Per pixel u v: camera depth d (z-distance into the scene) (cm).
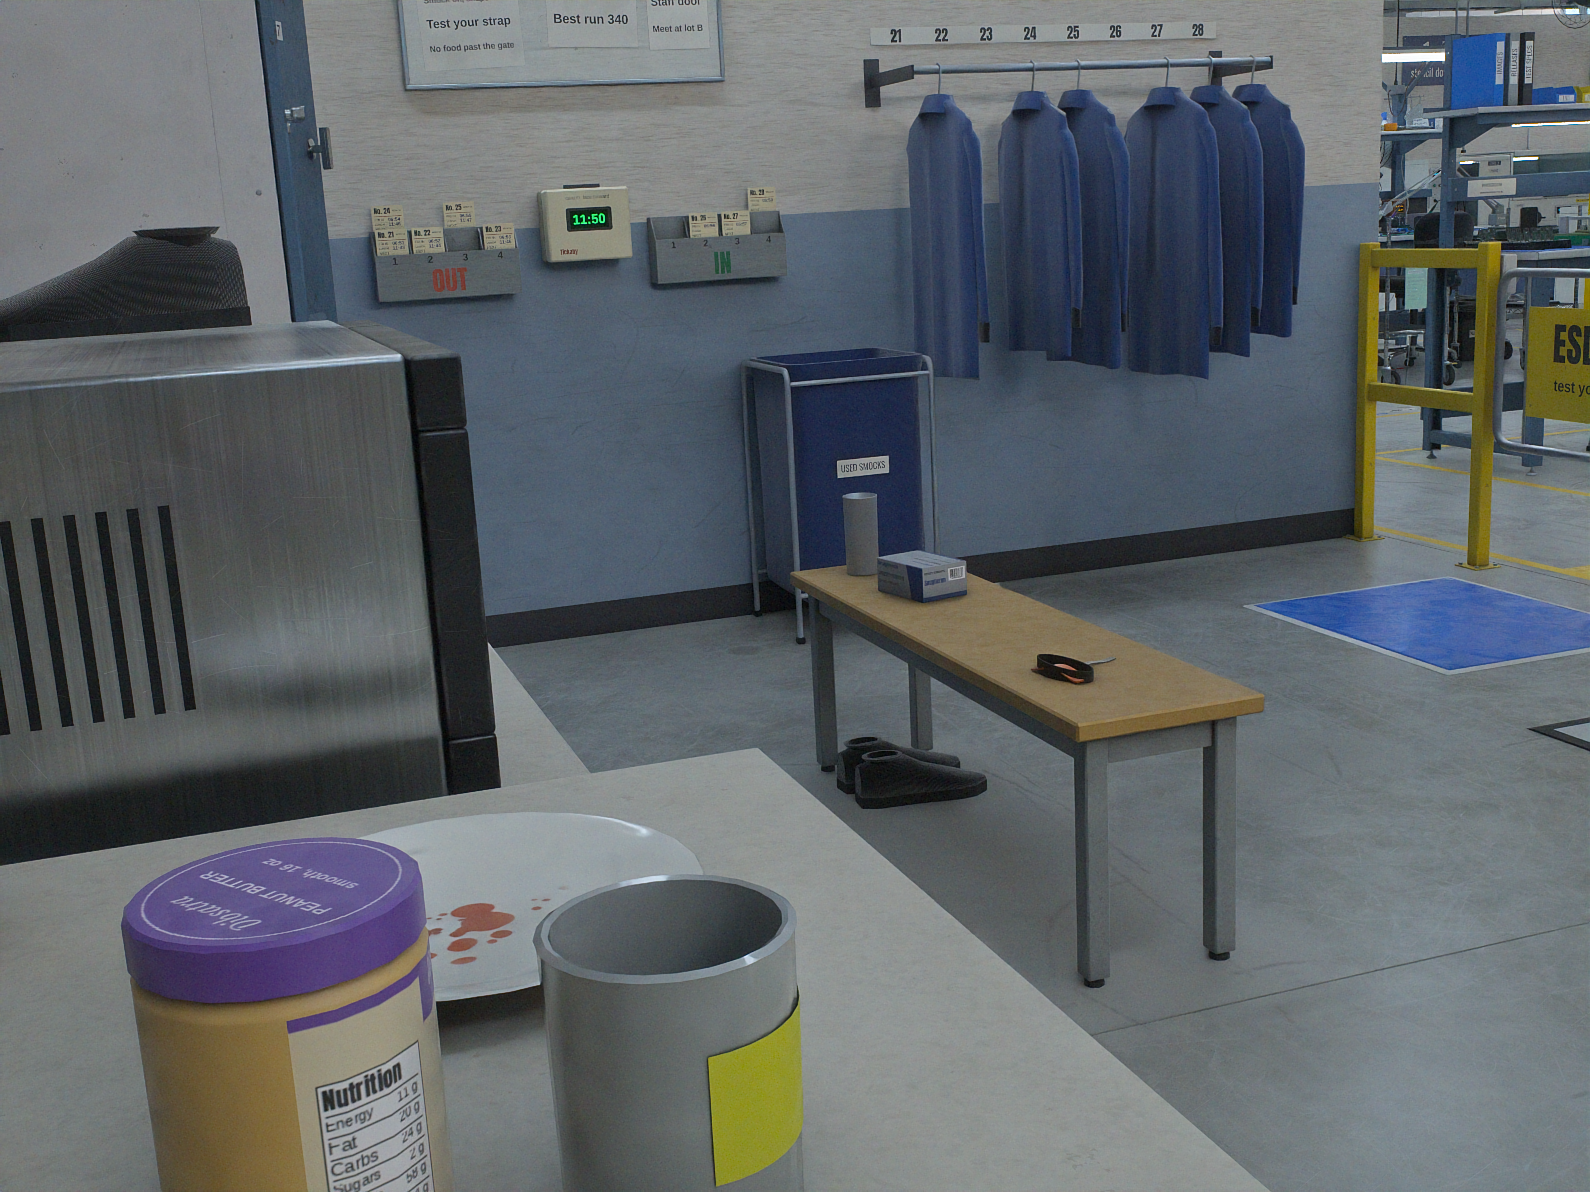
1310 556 574.9
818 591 358.0
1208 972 272.2
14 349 121.6
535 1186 55.5
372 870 50.8
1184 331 516.9
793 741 403.4
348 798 99.4
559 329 498.4
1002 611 327.8
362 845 52.9
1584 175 766.4
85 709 93.7
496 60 476.9
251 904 48.7
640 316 505.6
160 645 94.3
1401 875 306.2
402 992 48.8
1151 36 542.4
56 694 93.0
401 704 99.4
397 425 96.3
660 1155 49.7
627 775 96.4
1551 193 762.3
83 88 186.7
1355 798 345.9
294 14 296.1
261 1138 47.0
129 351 111.6
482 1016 67.7
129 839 95.8
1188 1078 239.9
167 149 190.6
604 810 90.8
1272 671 440.2
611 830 82.7
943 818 347.2
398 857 51.7
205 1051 46.6
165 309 165.8
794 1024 51.8
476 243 481.9
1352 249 582.5
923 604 337.1
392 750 99.8
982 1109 58.7
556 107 486.2
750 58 501.9
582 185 485.6
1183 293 515.3
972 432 548.4
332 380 94.7
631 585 520.4
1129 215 490.0
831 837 85.1
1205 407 575.2
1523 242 706.0
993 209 536.3
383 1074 48.3
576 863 81.0
